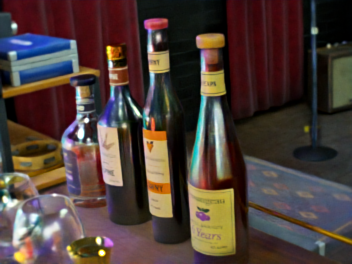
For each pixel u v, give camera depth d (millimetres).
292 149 3659
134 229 995
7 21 2501
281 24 4207
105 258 677
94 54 3320
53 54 2127
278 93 4333
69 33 3195
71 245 698
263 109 4257
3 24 2492
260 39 4106
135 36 3476
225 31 4148
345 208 2840
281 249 898
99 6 3299
